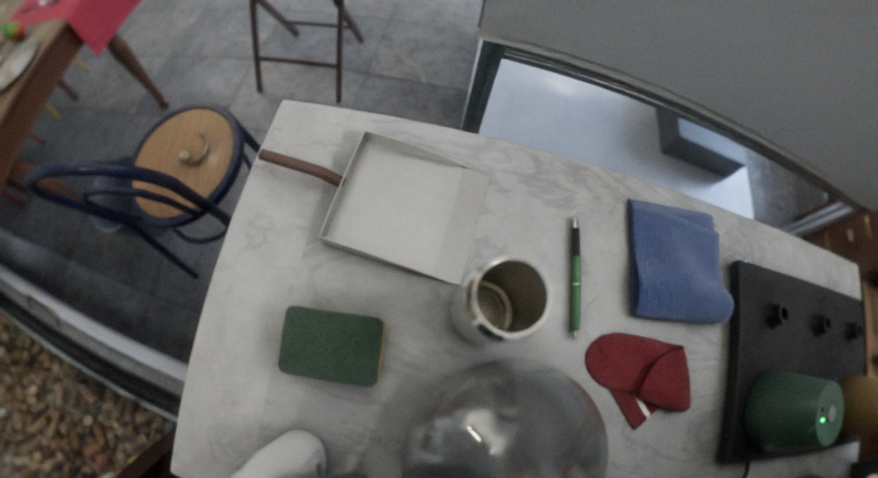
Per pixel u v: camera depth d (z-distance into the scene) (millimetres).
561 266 382
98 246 1194
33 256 1133
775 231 428
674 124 1172
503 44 618
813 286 382
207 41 1555
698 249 390
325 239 351
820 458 320
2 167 616
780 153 626
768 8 347
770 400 292
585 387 345
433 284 366
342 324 317
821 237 1294
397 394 332
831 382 238
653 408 339
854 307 380
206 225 1268
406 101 1496
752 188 1552
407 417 326
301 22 1411
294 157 397
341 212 380
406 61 1568
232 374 321
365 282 362
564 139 1223
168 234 1242
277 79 1494
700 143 1131
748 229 422
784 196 1571
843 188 617
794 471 315
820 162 578
